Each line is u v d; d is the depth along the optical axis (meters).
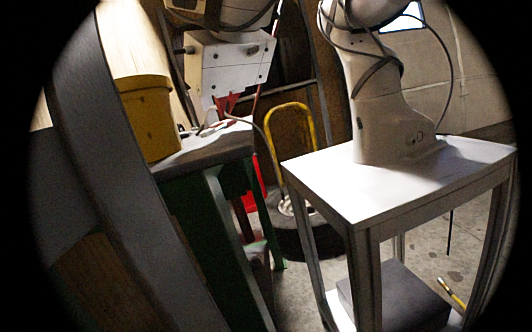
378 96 0.412
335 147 0.673
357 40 0.422
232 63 0.285
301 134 2.312
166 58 1.514
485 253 0.444
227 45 0.258
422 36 2.132
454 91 2.362
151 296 0.074
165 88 0.254
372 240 0.304
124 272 0.616
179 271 0.097
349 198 0.354
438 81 2.309
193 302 0.100
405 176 0.373
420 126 0.437
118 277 0.585
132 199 0.078
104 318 0.481
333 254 1.260
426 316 0.552
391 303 0.630
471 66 2.272
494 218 0.407
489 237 0.427
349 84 0.445
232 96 0.354
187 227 0.245
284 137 2.420
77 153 0.057
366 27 0.363
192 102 0.801
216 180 0.270
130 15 1.036
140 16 1.172
